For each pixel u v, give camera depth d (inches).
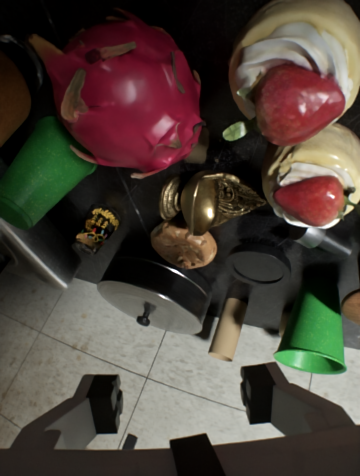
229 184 10.29
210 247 13.51
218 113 8.54
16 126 8.75
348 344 18.70
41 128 10.94
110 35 5.49
